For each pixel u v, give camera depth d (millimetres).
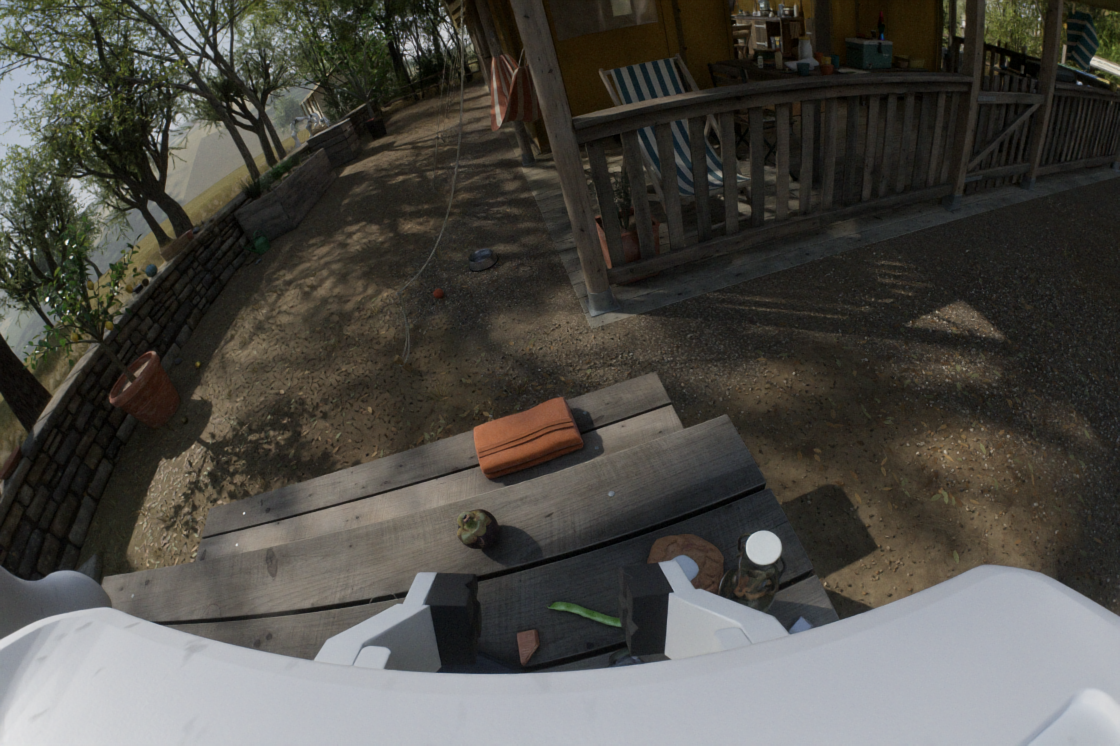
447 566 603
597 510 622
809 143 1837
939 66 4105
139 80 3942
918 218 2192
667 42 3777
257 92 10148
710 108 1625
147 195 5603
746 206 2648
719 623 76
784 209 2069
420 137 7260
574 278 2444
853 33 3820
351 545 658
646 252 2088
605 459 682
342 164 7764
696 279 2192
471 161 4861
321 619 564
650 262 2083
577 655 482
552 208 3225
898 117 3620
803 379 1593
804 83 1553
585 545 586
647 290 2215
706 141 2438
